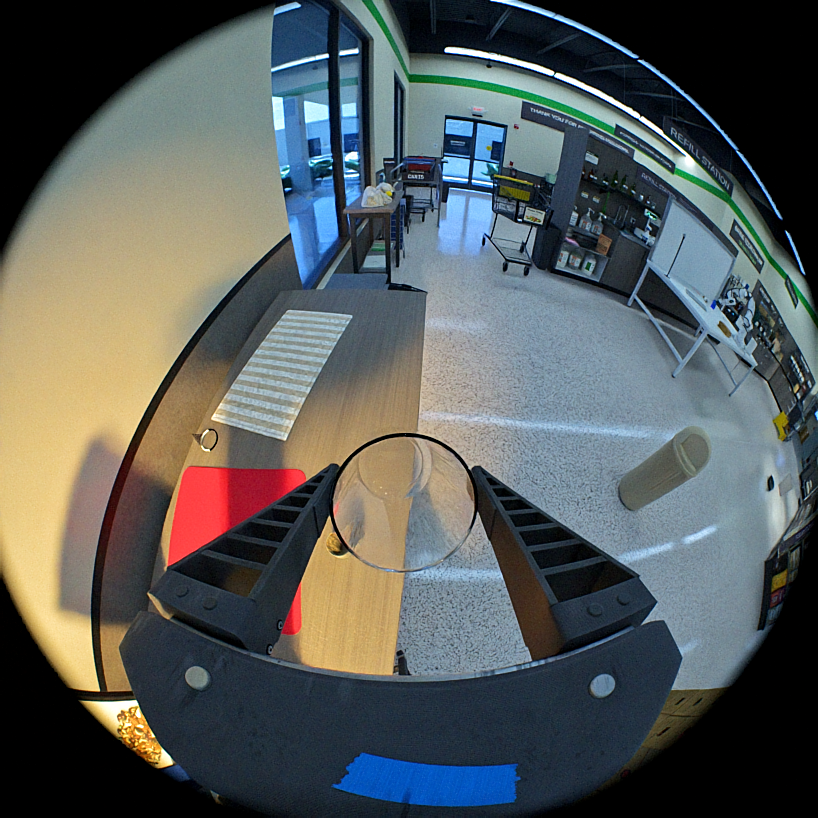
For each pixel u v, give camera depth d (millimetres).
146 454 475
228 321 771
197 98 194
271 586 62
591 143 1540
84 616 151
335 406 665
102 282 270
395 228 2454
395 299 927
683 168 2018
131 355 407
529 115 3340
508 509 109
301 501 110
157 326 475
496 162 4960
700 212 1377
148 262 385
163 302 476
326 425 635
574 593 65
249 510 510
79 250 174
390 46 1137
